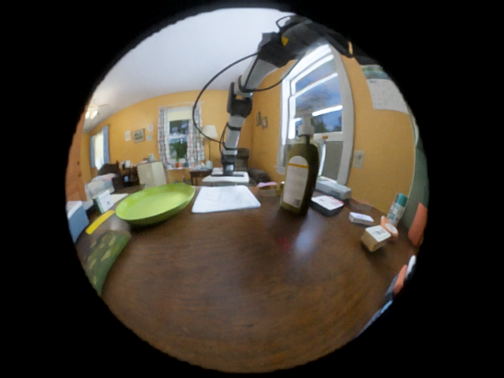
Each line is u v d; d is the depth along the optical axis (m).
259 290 0.070
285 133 1.175
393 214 0.100
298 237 0.138
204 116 1.940
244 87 0.222
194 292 0.061
